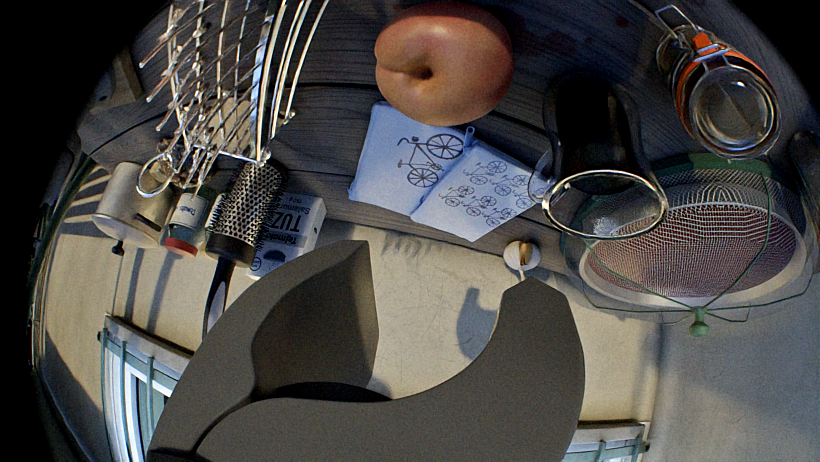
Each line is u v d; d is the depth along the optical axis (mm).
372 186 284
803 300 155
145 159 155
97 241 241
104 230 140
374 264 445
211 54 66
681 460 404
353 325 99
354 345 104
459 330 463
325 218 434
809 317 137
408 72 88
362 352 113
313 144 221
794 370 165
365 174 259
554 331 63
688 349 481
